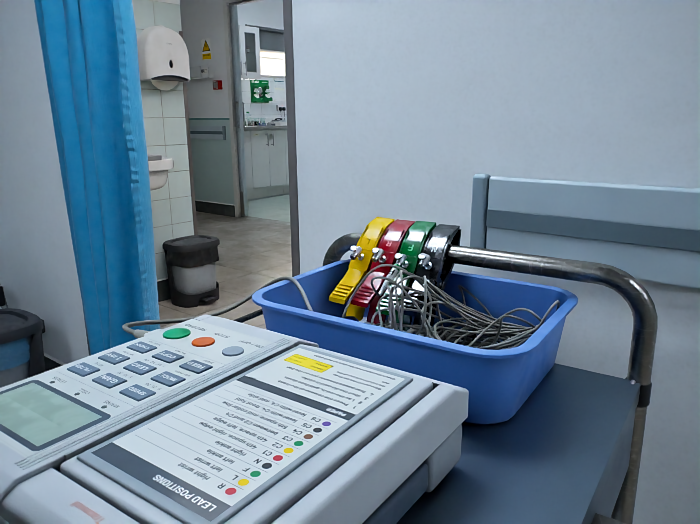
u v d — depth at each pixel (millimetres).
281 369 487
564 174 910
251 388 454
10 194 2209
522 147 943
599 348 930
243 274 3909
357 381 465
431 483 461
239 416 412
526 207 936
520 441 549
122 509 326
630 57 821
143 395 445
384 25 1057
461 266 1057
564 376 683
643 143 833
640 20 805
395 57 1056
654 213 822
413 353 585
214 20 5731
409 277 725
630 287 649
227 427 398
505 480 491
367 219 1170
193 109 6201
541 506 458
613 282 657
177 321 742
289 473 351
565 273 686
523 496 470
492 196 969
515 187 941
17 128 2062
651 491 924
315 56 1170
